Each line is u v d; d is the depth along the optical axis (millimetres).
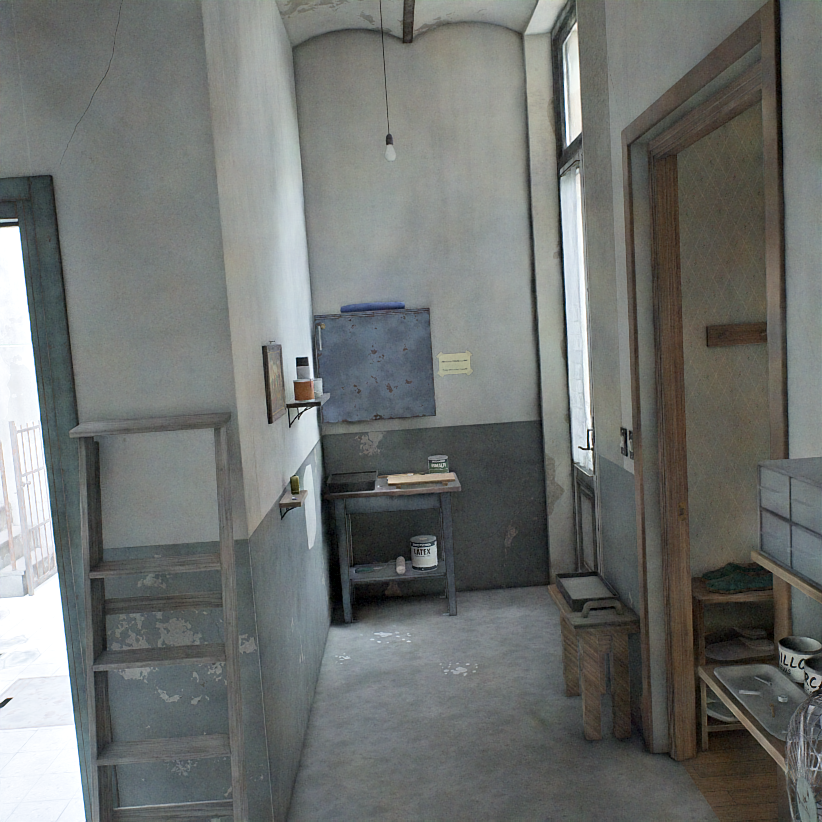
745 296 3253
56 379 2470
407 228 5029
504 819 2803
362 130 4965
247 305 2802
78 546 2522
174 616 2565
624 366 3205
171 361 2488
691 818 2740
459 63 4938
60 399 2476
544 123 4910
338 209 5008
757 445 3315
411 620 4796
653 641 3118
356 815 2884
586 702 3273
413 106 4957
